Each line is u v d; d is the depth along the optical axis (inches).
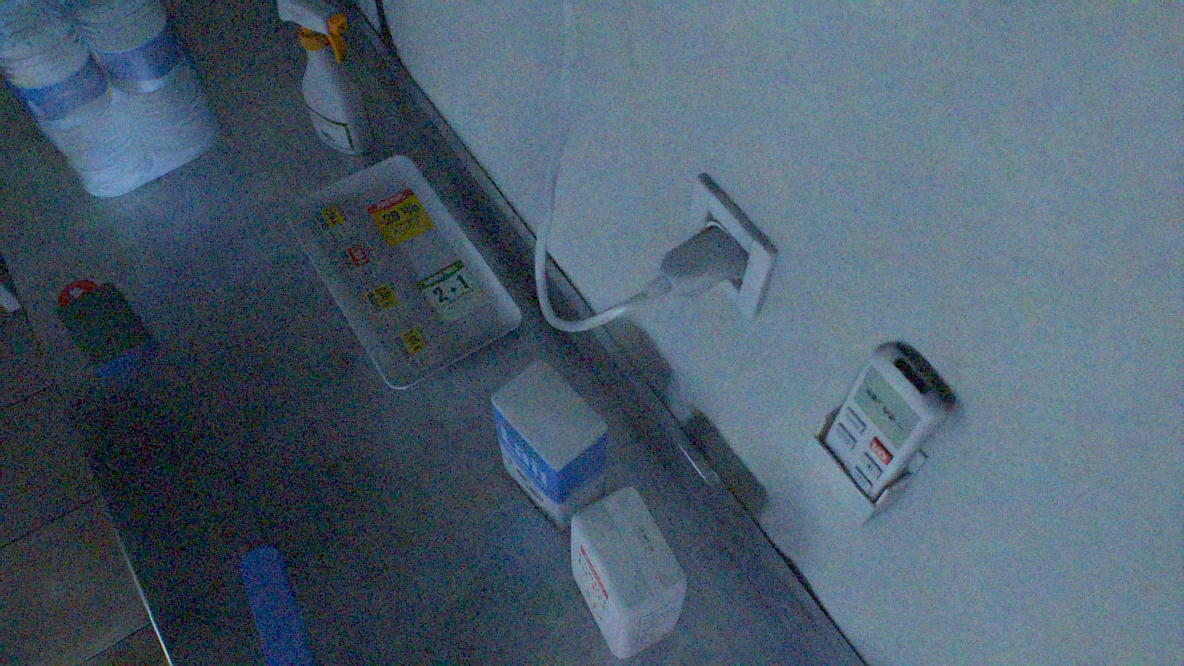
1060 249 15.77
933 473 22.63
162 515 37.81
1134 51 12.90
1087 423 17.24
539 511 38.13
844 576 30.27
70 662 68.50
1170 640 18.18
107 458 39.03
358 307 42.79
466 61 37.87
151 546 37.15
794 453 28.98
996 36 14.77
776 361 26.97
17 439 77.41
